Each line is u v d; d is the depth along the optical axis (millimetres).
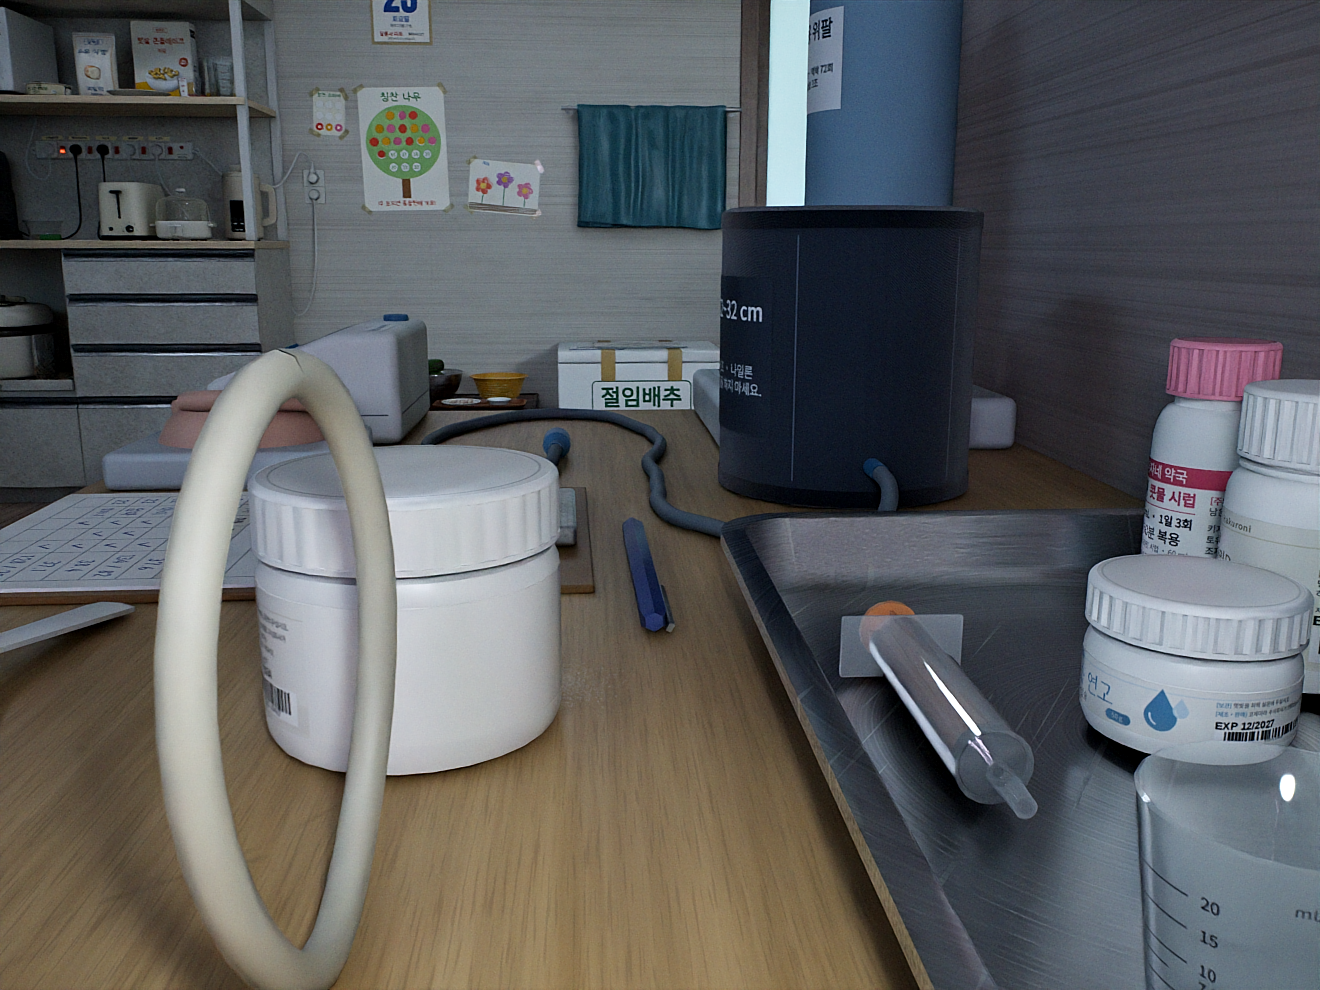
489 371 4273
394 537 236
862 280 481
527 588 255
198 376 3750
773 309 498
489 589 247
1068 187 614
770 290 497
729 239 519
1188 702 244
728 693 299
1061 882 207
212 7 3712
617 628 349
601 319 4260
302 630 244
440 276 4188
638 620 357
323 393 174
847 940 193
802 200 4341
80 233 4040
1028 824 227
